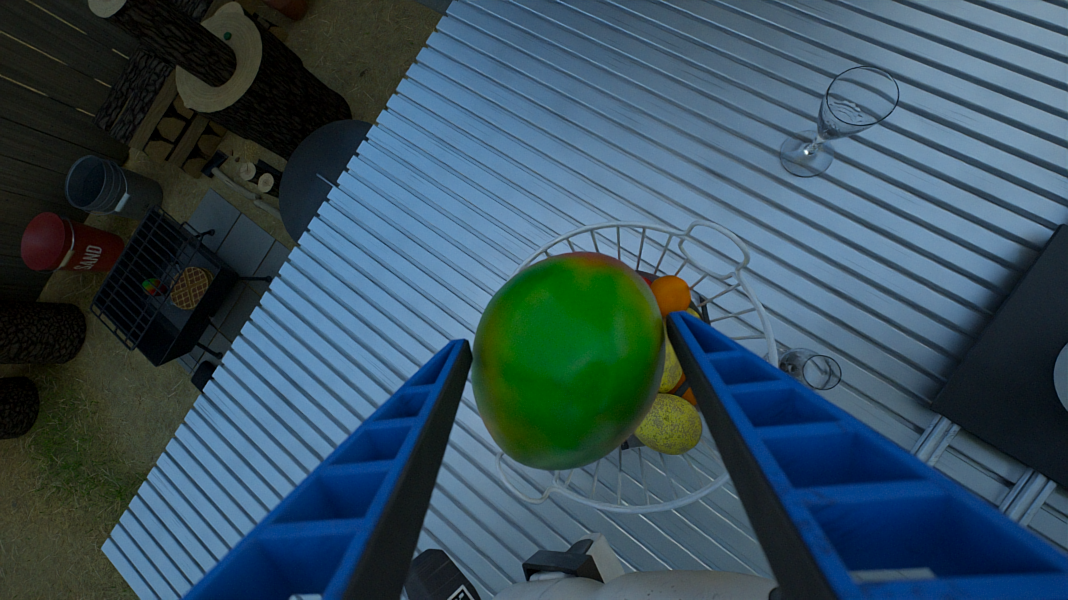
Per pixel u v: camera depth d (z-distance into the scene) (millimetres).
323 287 819
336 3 1863
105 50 1754
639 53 714
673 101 694
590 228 447
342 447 86
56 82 1690
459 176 778
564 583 217
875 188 610
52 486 1927
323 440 768
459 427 712
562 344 101
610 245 700
